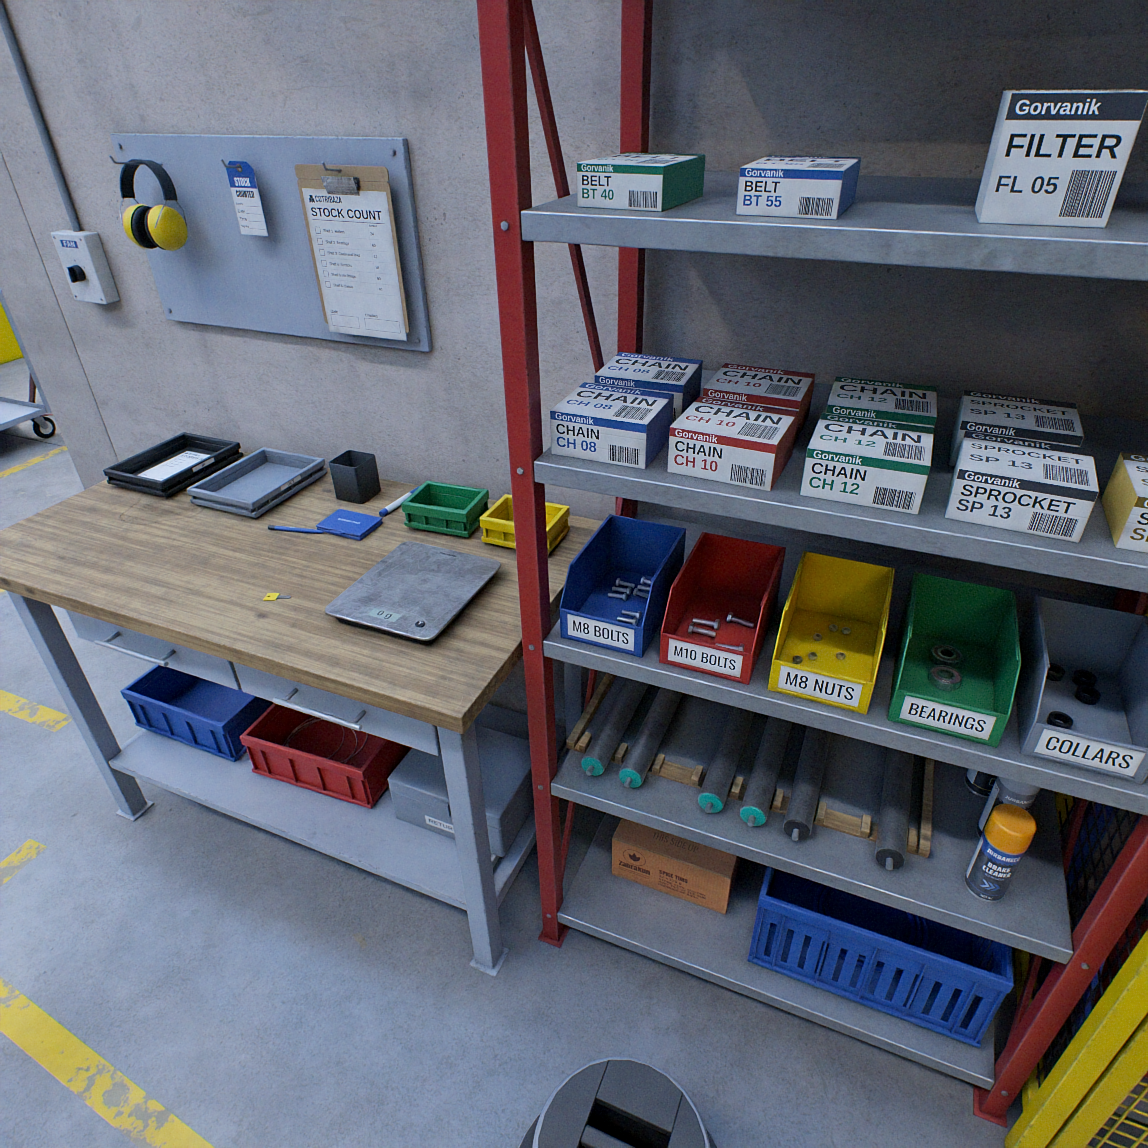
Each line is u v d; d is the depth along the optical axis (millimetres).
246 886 1966
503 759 1832
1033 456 961
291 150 1592
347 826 1846
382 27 1411
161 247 1747
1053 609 1199
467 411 1781
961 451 979
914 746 1129
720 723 1651
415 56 1415
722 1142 1482
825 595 1345
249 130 1627
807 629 1326
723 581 1414
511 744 1873
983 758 1093
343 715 1464
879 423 1057
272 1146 1487
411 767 1815
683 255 1410
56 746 2389
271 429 2064
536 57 938
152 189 1784
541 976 1760
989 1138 1482
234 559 1635
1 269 2159
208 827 2123
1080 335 1231
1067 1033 1337
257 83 1565
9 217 2041
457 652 1361
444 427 1831
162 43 1603
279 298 1802
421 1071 1596
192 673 1607
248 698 2210
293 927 1870
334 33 1451
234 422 2107
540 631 1309
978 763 1100
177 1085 1580
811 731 1556
